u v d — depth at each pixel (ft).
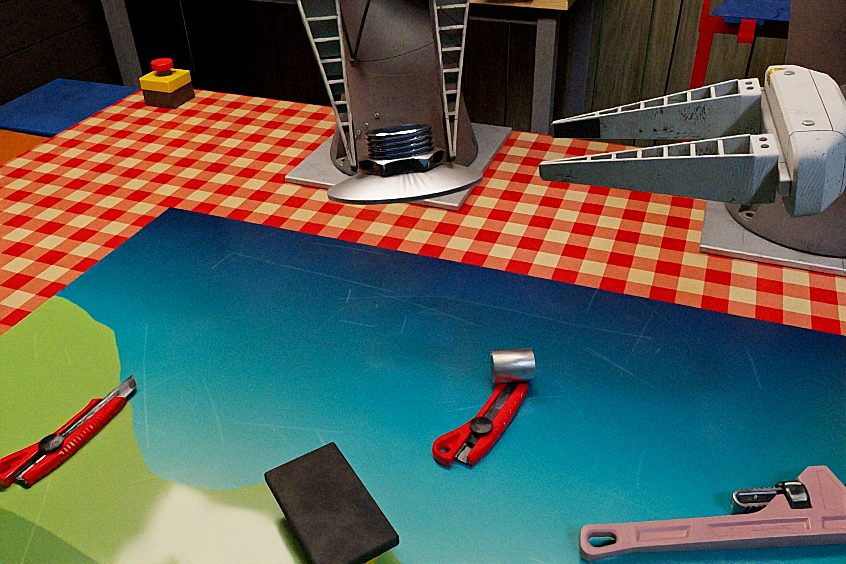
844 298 2.908
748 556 1.993
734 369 2.591
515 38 7.736
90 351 2.758
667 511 2.117
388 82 3.504
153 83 4.602
